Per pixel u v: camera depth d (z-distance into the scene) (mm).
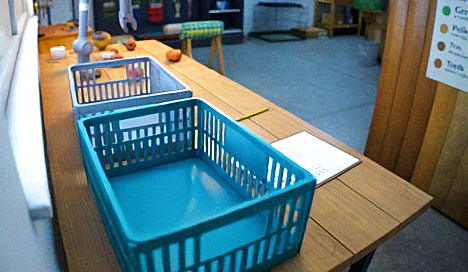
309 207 523
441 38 1562
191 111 830
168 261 418
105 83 1177
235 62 4810
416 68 1762
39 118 631
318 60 5025
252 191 752
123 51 2012
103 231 625
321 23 7055
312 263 545
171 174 808
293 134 1004
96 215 668
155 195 731
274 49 5634
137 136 859
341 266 546
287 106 3306
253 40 6308
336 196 722
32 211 383
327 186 759
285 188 482
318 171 813
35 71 937
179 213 676
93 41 1998
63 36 2671
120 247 477
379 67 4786
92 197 724
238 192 735
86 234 614
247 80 4052
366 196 714
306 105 3332
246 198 708
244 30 6459
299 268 536
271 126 1062
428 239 1528
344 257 550
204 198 722
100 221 652
